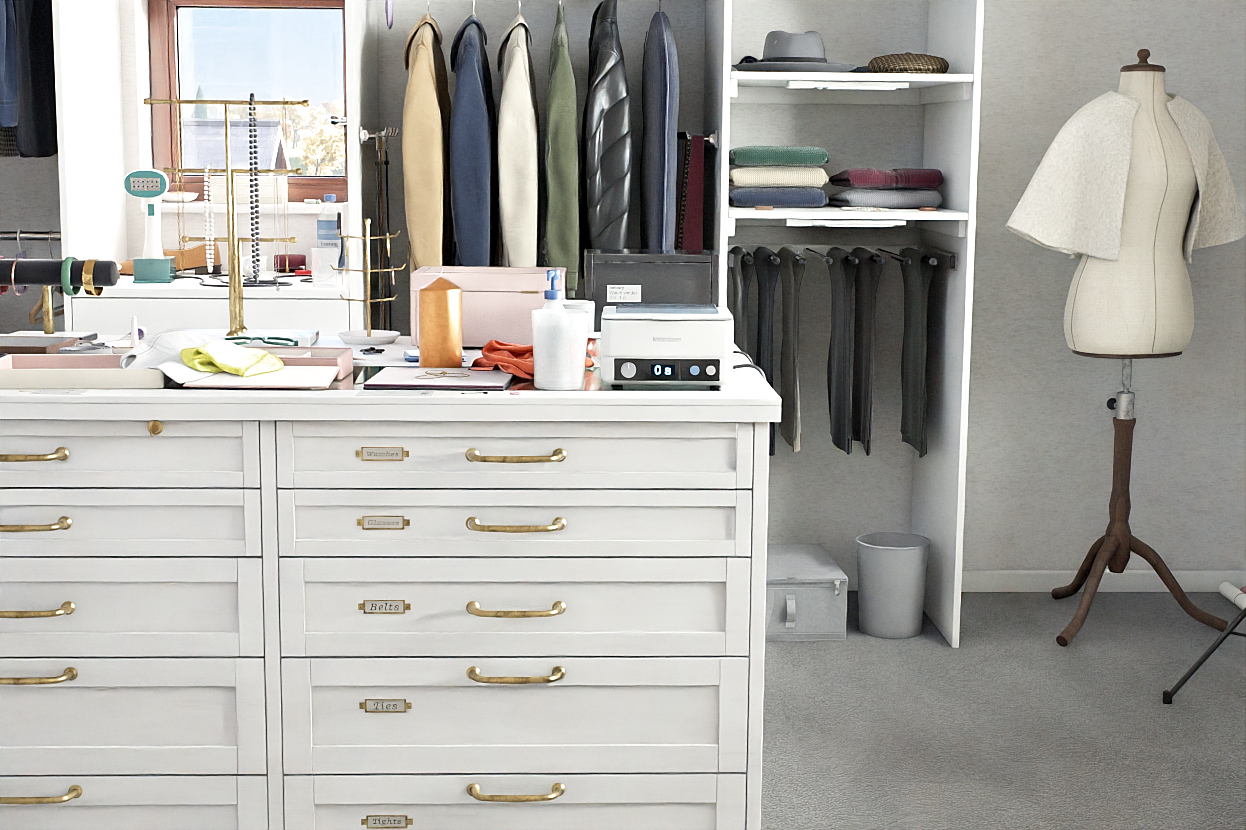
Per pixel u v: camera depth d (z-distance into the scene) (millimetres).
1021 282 5052
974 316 5062
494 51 4901
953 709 4094
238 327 3215
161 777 2664
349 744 2673
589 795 2693
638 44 4912
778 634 4638
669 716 2684
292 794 2675
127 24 4855
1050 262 5046
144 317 4392
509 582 2643
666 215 4404
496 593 2645
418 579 2632
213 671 2642
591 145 4391
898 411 5097
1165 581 4762
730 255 4499
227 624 2638
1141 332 4578
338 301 4403
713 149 4623
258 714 2654
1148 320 4577
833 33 4926
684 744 2690
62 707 2648
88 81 4534
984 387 5095
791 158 4583
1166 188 4516
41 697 2645
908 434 4804
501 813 2698
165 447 2594
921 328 4669
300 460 2604
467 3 4879
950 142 4636
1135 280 4567
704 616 2662
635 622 2660
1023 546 5171
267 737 2661
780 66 4425
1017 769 3705
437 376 2728
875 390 5085
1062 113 4983
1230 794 3573
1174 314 4605
